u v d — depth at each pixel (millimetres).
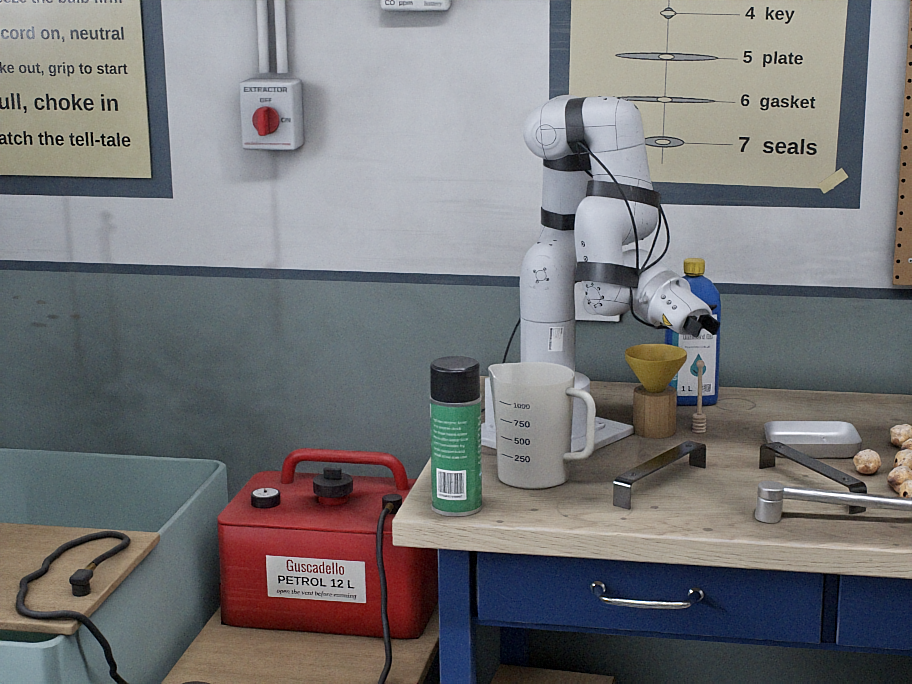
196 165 2756
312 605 2595
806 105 2540
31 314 2890
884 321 2610
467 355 2758
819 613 2119
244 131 2661
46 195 2822
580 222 2271
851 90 2522
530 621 2200
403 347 2775
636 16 2552
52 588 2269
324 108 2688
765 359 2663
